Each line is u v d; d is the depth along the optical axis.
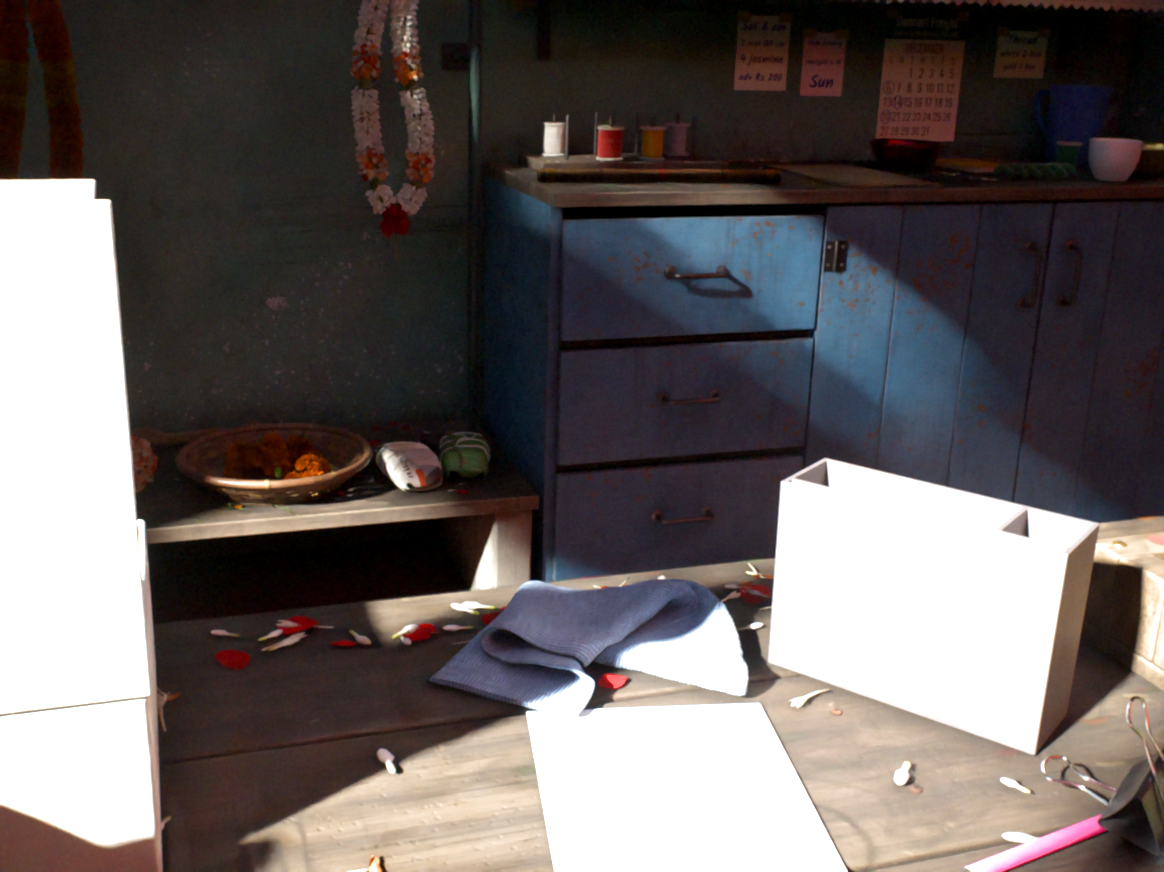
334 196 2.502
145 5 2.301
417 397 2.674
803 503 0.701
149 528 2.077
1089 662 0.751
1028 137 2.945
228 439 2.385
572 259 2.182
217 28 2.349
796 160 2.783
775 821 0.588
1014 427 2.576
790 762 0.639
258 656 0.729
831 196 2.287
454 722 0.670
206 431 2.479
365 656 0.732
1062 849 0.577
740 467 2.405
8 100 2.061
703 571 0.860
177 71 2.349
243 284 2.497
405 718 0.669
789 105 2.740
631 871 0.550
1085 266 2.514
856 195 2.302
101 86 2.318
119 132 2.349
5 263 0.419
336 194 2.502
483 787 0.611
